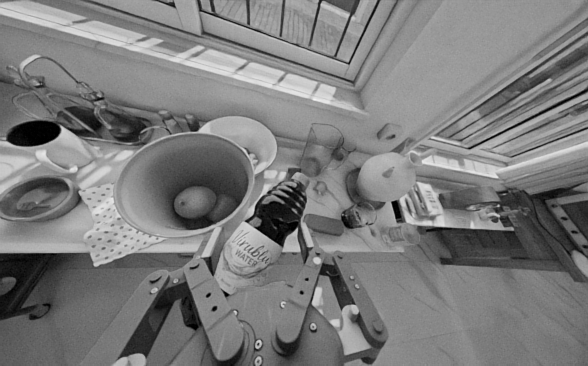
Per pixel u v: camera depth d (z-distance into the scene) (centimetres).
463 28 36.3
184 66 41.3
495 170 108.3
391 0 40.9
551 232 105.0
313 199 58.6
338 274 12.4
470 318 150.6
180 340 91.2
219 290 8.4
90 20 38.2
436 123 63.0
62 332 80.7
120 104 54.5
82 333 82.4
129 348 6.6
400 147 74.6
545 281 204.9
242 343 6.5
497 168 110.5
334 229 51.9
